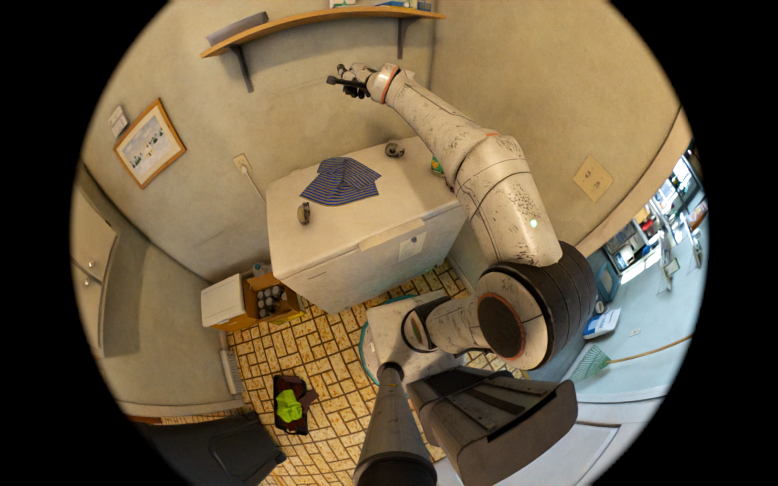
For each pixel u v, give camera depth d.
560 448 0.246
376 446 0.076
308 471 0.585
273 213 0.752
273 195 0.813
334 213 0.745
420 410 0.281
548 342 0.087
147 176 0.406
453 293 1.409
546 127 0.454
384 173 0.873
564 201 0.503
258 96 0.571
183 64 0.234
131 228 0.434
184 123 0.424
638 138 0.156
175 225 0.708
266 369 1.044
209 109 0.469
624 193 0.264
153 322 0.452
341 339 1.225
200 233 0.875
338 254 0.683
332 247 0.663
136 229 0.482
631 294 0.812
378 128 1.014
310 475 0.562
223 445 0.330
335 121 0.866
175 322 0.645
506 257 0.134
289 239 0.680
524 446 0.097
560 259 0.111
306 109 0.742
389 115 0.971
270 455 0.539
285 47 0.458
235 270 1.305
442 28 0.556
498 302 0.123
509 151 0.127
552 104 0.386
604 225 0.357
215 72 0.368
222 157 0.673
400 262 1.036
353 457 0.715
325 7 0.375
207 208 0.803
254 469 0.334
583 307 0.089
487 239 0.155
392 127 1.047
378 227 0.709
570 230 0.510
